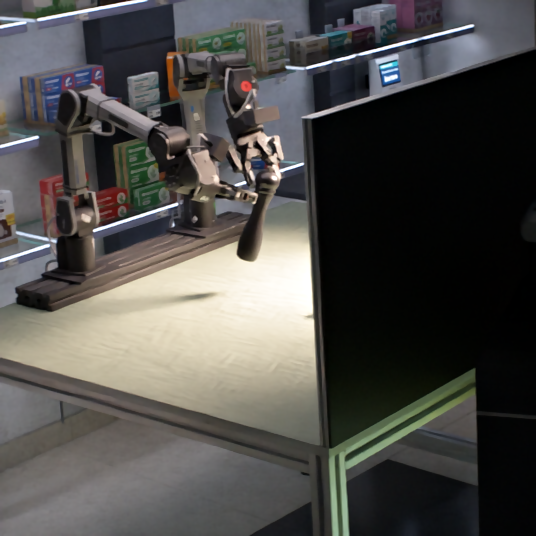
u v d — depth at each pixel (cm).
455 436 409.0
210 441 287.1
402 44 532.6
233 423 280.3
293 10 525.9
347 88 541.9
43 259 460.8
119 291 358.4
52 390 314.2
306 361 307.4
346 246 261.0
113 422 490.7
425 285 281.1
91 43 457.4
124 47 461.9
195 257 381.0
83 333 331.7
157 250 374.4
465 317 293.2
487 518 253.2
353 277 263.8
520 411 245.7
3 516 430.6
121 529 418.5
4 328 338.0
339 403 265.9
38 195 455.7
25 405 464.4
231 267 371.2
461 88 280.9
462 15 566.1
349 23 536.4
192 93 381.1
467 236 289.6
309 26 533.2
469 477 436.4
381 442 280.3
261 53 488.4
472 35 565.4
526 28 549.0
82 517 427.0
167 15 472.1
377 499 426.6
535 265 261.7
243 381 299.1
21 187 450.5
